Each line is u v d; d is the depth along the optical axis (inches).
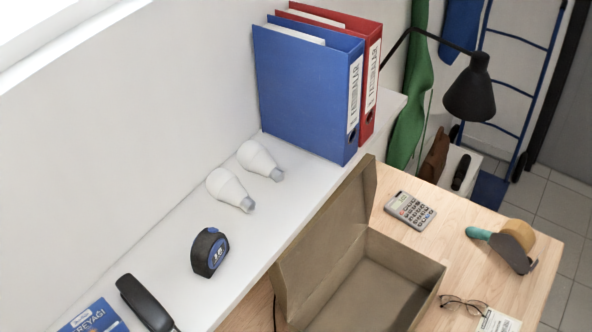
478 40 97.62
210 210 34.70
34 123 22.24
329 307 49.17
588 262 89.68
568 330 79.27
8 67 21.59
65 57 22.35
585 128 97.39
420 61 61.29
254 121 40.00
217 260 30.38
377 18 52.90
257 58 35.32
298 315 43.73
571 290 85.40
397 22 58.61
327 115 34.70
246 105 38.07
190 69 30.87
